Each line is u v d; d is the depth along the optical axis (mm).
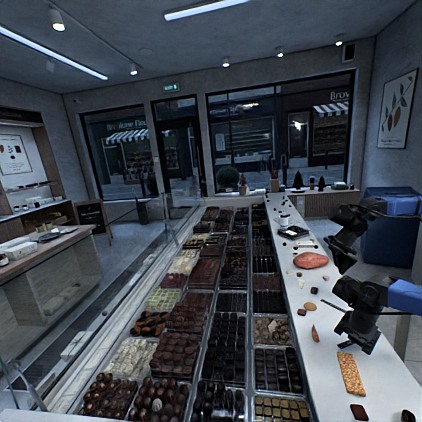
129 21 2589
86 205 4069
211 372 801
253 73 4240
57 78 4072
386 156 3617
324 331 805
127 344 994
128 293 1264
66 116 5086
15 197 3897
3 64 3376
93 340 974
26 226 3971
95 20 2515
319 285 1055
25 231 3796
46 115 4592
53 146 4709
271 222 1936
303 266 1169
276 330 1002
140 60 3658
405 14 3129
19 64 3411
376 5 2903
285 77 4172
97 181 5624
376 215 757
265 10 2671
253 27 3018
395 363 676
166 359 850
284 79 4195
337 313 879
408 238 2472
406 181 3188
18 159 3975
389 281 592
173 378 823
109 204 5606
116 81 4535
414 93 2984
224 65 4006
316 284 1064
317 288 1011
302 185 4381
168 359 849
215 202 3063
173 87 4514
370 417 559
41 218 4348
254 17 2787
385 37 3557
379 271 2571
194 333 979
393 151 3439
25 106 4184
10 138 3869
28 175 4139
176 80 4503
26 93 4221
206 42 3286
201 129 4702
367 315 628
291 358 836
